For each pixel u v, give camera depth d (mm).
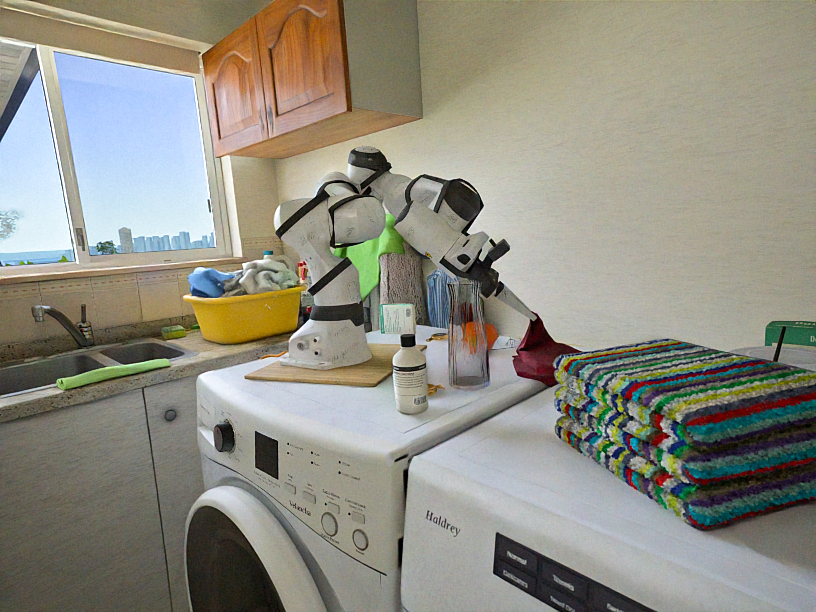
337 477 743
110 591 1419
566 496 567
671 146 1124
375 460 697
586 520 521
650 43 1125
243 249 2251
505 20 1372
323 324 1124
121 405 1402
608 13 1180
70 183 1880
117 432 1400
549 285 1393
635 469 569
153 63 1904
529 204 1400
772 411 495
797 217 987
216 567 1071
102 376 1352
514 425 769
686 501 509
